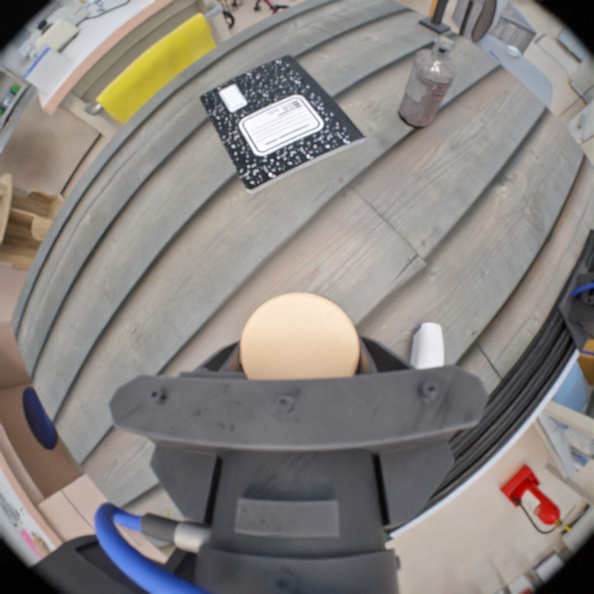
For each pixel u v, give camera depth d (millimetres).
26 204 709
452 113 296
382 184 309
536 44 832
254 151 320
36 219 678
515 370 266
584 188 253
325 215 317
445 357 291
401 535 923
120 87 357
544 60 832
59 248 384
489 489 870
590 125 334
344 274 312
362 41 318
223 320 329
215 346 329
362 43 318
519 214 279
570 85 796
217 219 335
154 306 344
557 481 775
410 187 304
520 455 855
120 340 352
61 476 758
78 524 387
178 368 336
